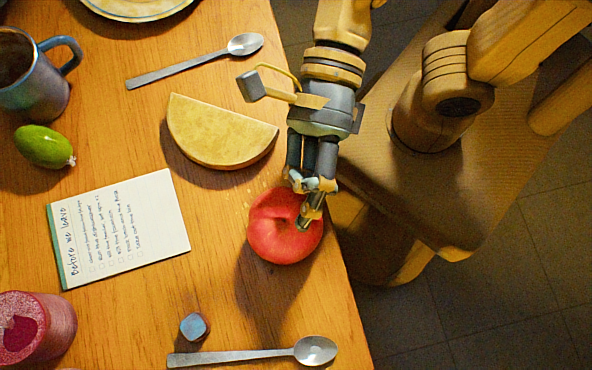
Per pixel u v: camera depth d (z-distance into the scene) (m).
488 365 1.238
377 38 1.498
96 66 0.640
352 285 1.291
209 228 0.581
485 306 1.278
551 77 0.797
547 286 1.293
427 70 0.619
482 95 0.587
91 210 0.582
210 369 0.537
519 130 0.771
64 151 0.574
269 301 0.558
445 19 0.829
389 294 1.285
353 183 0.825
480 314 1.272
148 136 0.613
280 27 1.507
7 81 0.616
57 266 0.568
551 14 0.461
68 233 0.574
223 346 0.544
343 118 0.447
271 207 0.512
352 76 0.455
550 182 1.373
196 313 0.537
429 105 0.622
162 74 0.632
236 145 0.580
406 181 0.751
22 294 0.483
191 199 0.591
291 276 0.566
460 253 0.756
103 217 0.580
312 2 1.532
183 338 0.546
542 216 1.345
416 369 1.234
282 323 0.551
